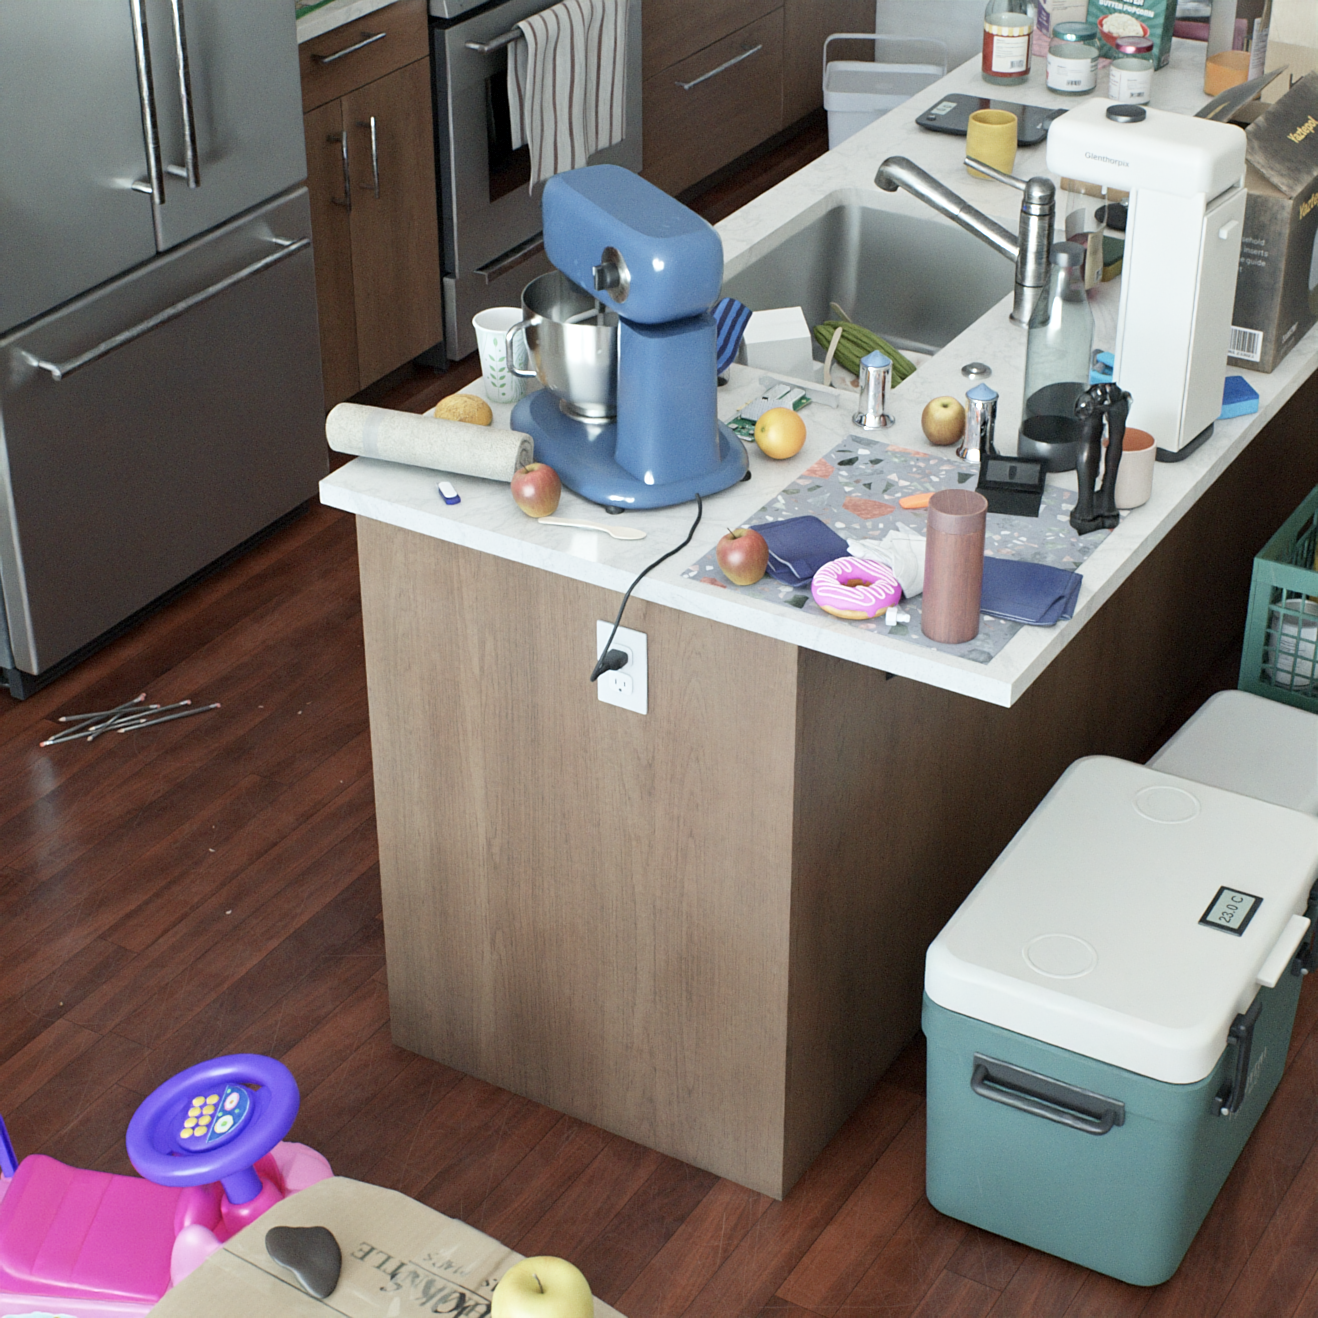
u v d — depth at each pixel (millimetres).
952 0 6941
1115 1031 3150
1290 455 4770
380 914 4043
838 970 3452
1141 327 3280
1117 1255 3330
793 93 6764
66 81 4169
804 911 3293
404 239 5413
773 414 3319
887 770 3416
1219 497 4437
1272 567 4018
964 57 6997
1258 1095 3547
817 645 3002
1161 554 4230
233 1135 3005
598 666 3130
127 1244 3131
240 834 4228
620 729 3264
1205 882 3385
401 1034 3756
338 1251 2026
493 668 3332
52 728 4501
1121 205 4070
